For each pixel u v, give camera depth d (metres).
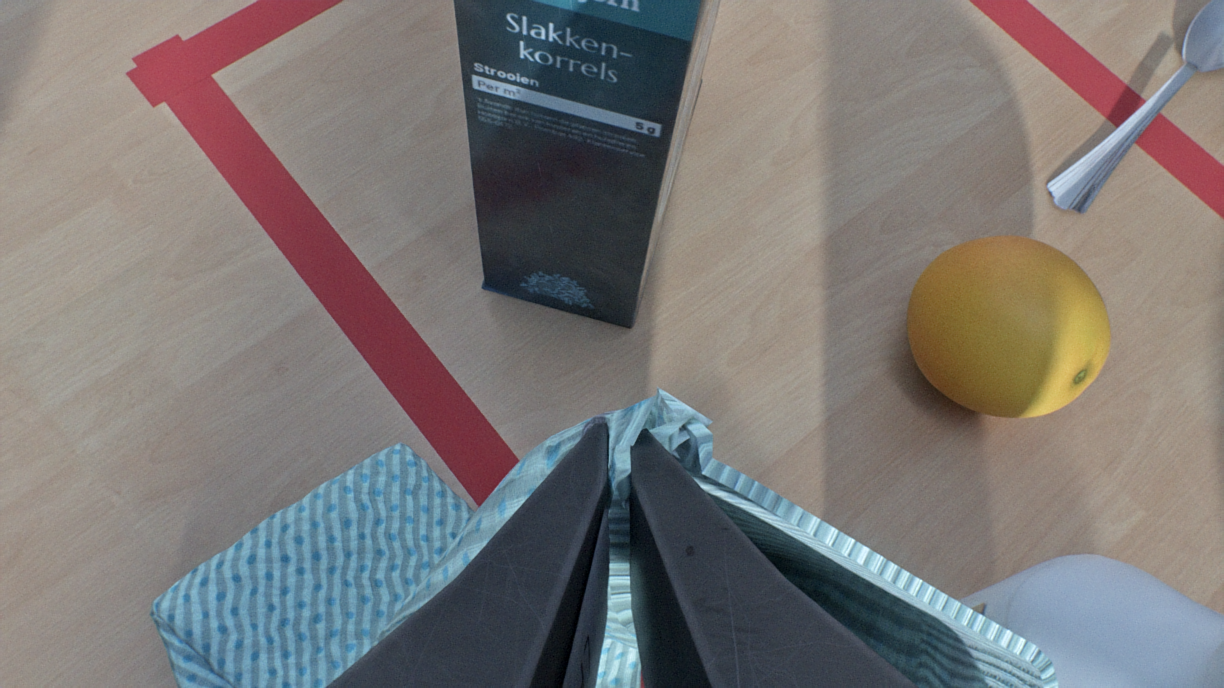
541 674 0.080
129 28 0.447
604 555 0.110
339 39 0.451
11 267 0.400
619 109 0.282
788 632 0.082
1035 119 0.456
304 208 0.417
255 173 0.422
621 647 0.312
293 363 0.391
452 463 0.379
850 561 0.138
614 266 0.363
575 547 0.095
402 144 0.432
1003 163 0.446
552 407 0.390
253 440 0.378
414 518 0.357
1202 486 0.393
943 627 0.166
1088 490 0.390
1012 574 0.375
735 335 0.406
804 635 0.082
